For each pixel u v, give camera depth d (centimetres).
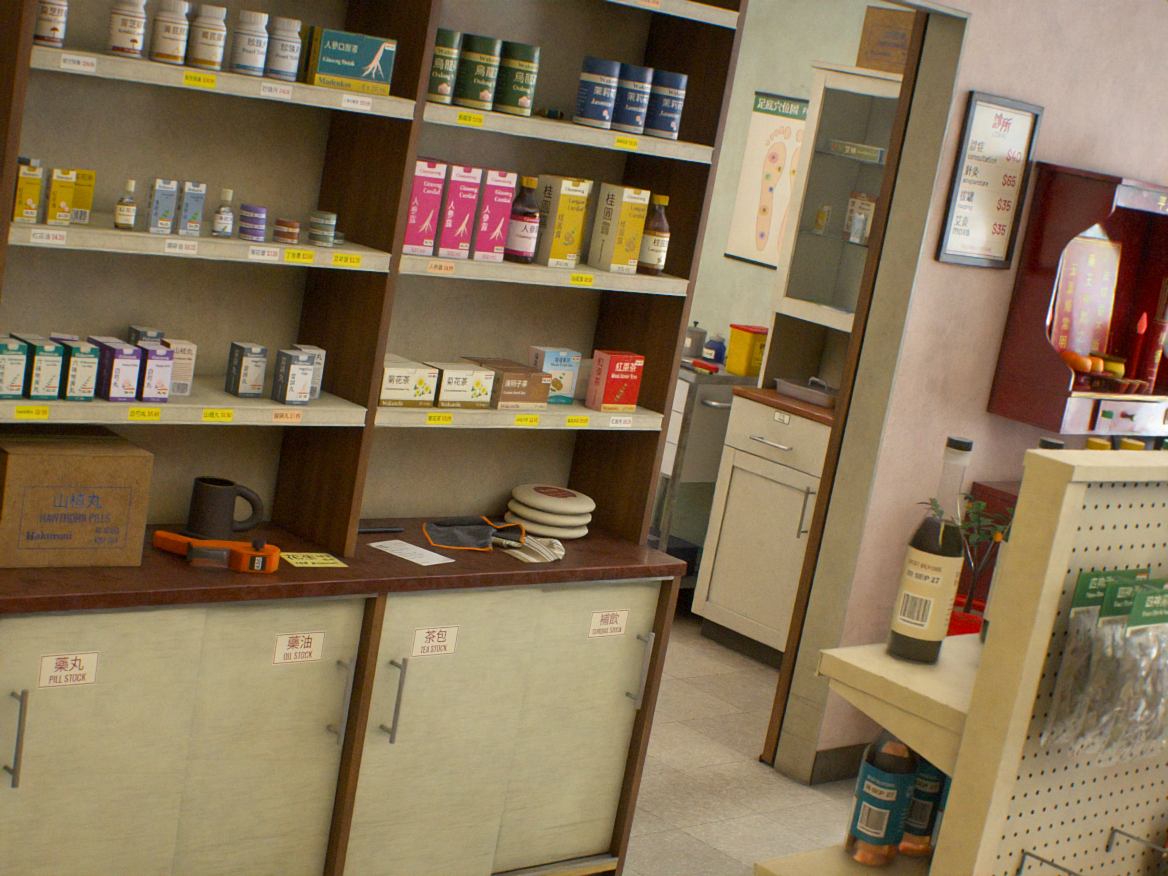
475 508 426.6
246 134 361.9
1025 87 515.7
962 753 226.6
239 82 328.9
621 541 427.5
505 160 404.4
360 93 345.3
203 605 340.4
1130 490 228.2
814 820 512.9
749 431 645.2
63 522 332.0
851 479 524.0
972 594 525.0
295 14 361.3
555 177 389.0
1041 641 221.0
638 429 416.1
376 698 374.1
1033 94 518.8
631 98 391.3
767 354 653.0
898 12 612.9
